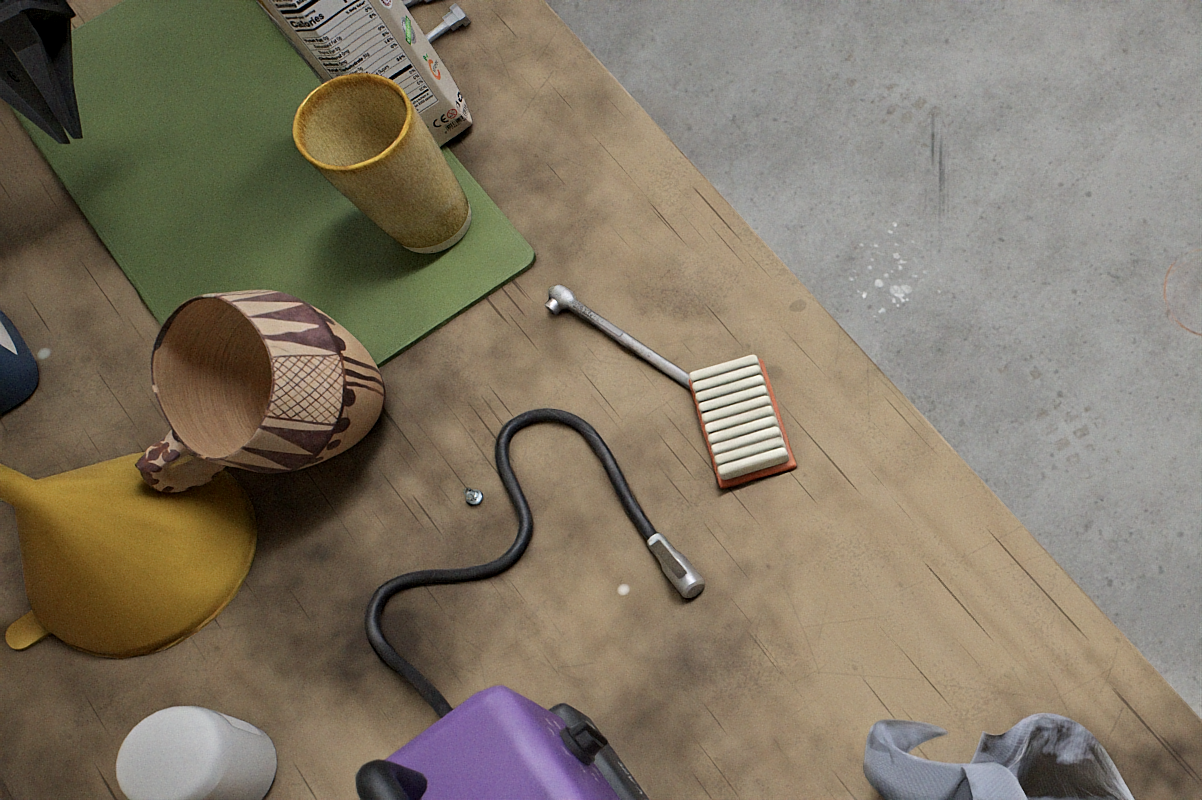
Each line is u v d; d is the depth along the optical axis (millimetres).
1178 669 1727
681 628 824
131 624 817
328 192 952
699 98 2102
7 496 747
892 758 695
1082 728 778
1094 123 2047
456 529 857
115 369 912
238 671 829
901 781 694
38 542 777
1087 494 1824
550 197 947
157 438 891
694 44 2141
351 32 841
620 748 799
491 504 862
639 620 828
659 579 837
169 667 832
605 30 2160
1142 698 793
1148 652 1738
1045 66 2090
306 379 776
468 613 835
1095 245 1968
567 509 858
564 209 942
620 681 814
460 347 906
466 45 999
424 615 836
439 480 870
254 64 997
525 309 914
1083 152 2028
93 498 786
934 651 810
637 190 945
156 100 989
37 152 982
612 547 847
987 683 801
